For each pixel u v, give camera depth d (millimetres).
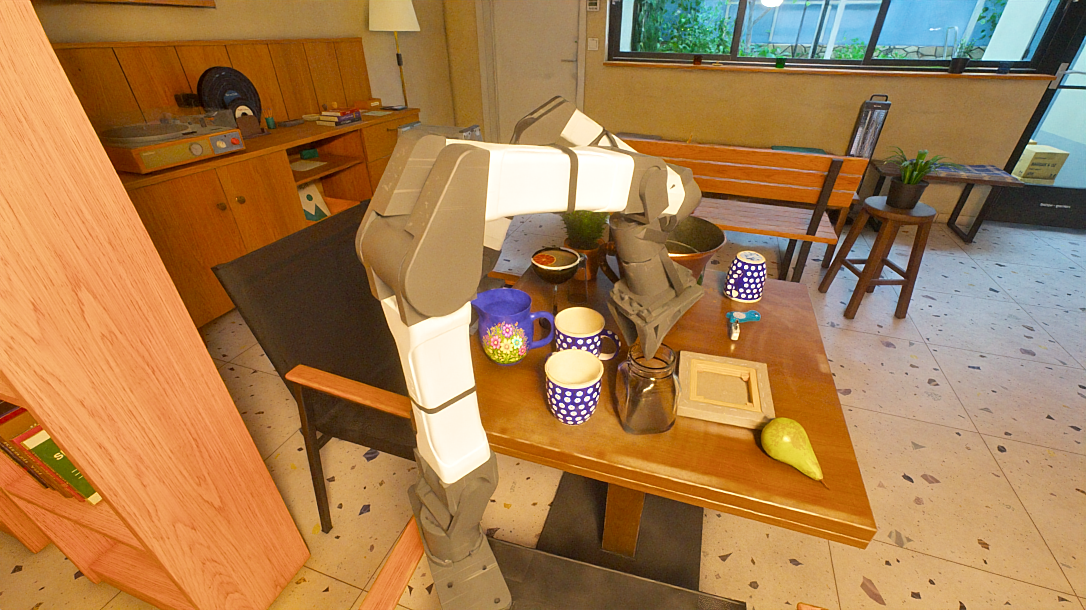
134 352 779
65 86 643
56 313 676
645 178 464
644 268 552
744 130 3667
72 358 703
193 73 2168
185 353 859
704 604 765
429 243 314
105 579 1194
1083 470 1568
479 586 501
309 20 2723
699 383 804
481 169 318
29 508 1054
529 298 821
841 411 751
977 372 2005
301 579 1228
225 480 986
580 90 3896
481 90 4179
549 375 674
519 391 786
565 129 845
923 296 2569
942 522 1394
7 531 1306
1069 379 1973
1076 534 1369
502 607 483
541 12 3843
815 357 874
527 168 371
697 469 651
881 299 2536
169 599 1120
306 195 2797
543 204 400
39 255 648
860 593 1215
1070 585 1243
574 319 845
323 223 1177
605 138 877
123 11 1906
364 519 1379
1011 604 1200
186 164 1864
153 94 2033
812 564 1279
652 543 1306
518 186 371
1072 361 2080
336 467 1539
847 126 3434
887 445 1647
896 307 2369
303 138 2306
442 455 438
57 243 663
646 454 673
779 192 2117
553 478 1516
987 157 3268
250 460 1037
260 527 1097
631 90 3783
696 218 919
